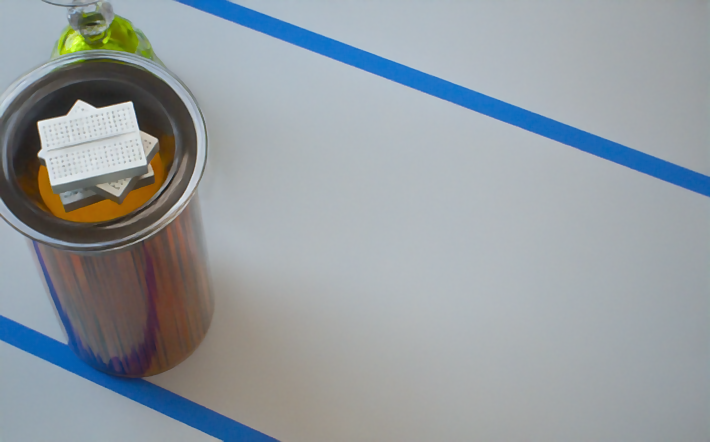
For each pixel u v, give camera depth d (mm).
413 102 957
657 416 869
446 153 941
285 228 918
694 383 878
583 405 871
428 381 876
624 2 992
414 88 961
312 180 932
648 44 978
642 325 893
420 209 924
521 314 895
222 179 931
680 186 933
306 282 902
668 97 961
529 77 966
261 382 874
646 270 909
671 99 961
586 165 939
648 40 980
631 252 914
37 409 865
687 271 909
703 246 916
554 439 862
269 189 929
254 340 886
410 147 943
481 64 970
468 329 891
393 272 906
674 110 957
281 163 937
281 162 937
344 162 938
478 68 969
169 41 974
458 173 935
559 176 936
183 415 865
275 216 921
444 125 950
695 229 921
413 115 953
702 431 865
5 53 969
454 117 953
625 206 927
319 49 973
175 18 982
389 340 887
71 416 864
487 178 934
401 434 862
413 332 889
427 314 894
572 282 905
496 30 981
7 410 865
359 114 953
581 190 932
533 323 893
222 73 964
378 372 878
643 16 988
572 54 974
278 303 896
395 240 915
